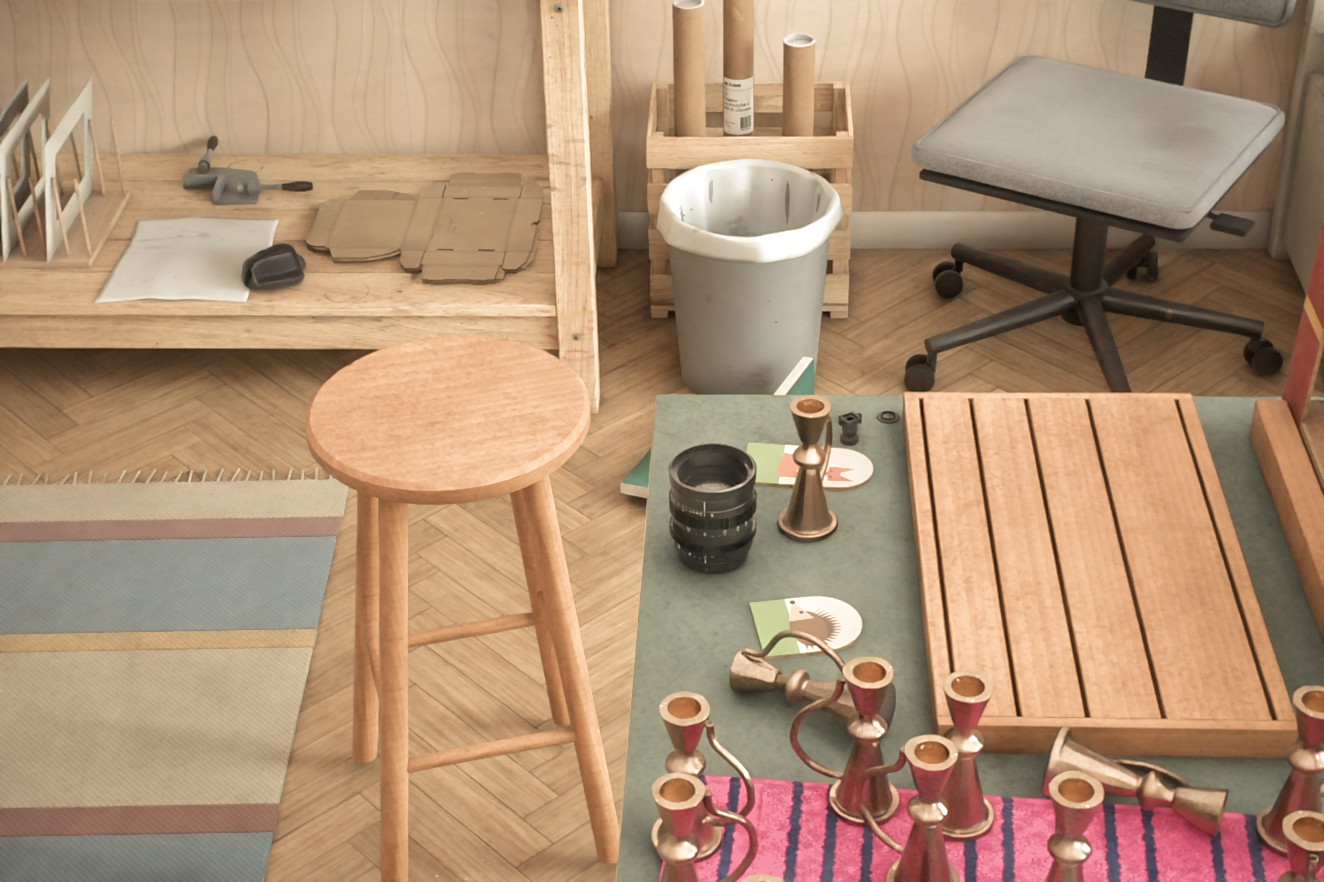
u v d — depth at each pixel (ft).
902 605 5.554
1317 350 5.853
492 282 10.875
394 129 12.254
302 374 11.434
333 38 11.958
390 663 7.525
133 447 10.863
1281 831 4.724
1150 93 10.928
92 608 9.688
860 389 11.163
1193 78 11.844
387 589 7.390
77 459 10.780
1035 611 5.372
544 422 7.325
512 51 11.949
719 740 5.124
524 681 9.204
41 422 11.086
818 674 5.325
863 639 5.439
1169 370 11.247
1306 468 5.814
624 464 10.618
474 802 8.567
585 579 9.815
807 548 5.778
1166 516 5.707
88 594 9.779
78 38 12.034
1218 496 5.780
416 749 8.847
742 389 10.956
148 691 9.177
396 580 7.374
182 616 9.621
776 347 10.818
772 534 5.837
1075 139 10.384
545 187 11.807
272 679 9.224
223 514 10.297
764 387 10.953
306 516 10.266
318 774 8.733
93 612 9.663
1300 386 5.998
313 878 8.230
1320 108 11.346
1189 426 6.078
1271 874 4.684
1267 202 12.247
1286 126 11.978
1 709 9.101
